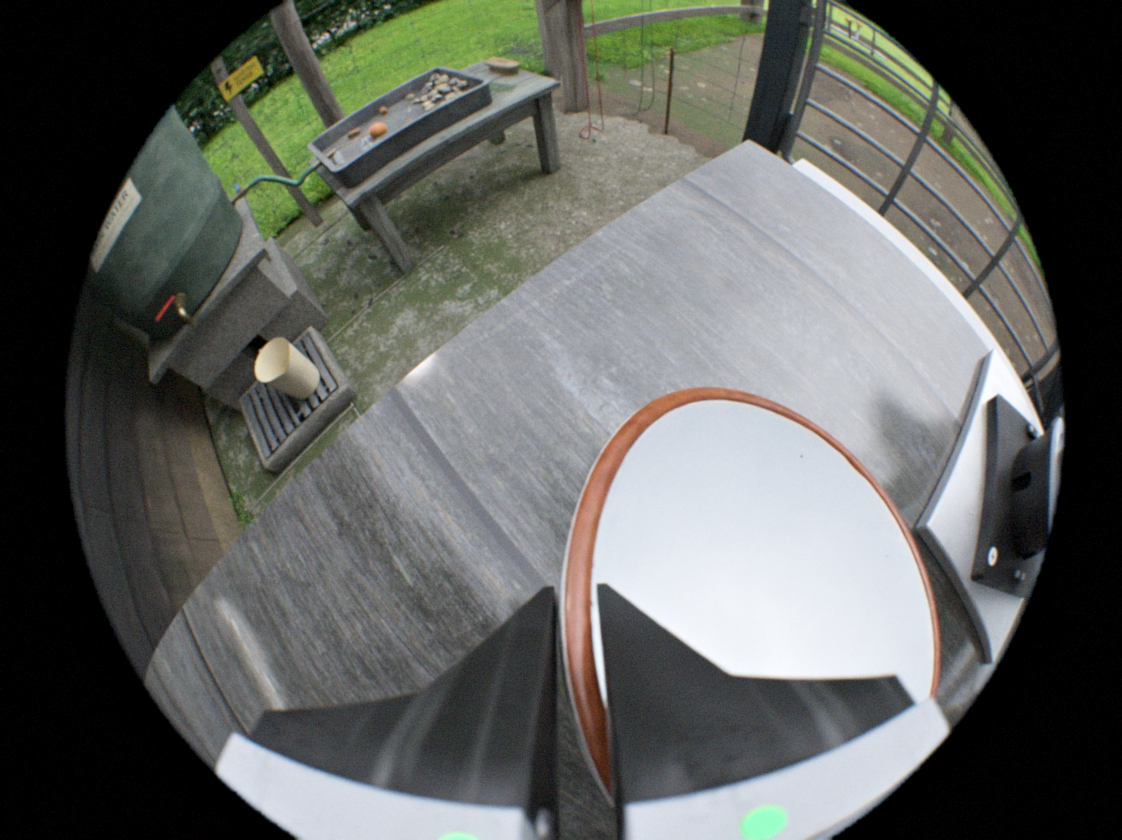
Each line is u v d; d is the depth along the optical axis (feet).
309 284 4.613
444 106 3.194
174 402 3.547
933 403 0.720
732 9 6.172
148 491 2.379
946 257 3.942
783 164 1.006
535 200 4.643
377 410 0.840
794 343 0.803
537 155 4.981
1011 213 4.390
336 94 7.038
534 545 0.719
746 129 4.138
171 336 2.712
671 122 5.076
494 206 4.676
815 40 2.383
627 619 0.223
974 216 4.265
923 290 0.822
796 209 0.936
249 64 2.272
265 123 7.306
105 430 2.013
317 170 3.504
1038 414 2.420
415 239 4.625
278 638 0.682
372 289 4.422
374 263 4.570
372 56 7.521
